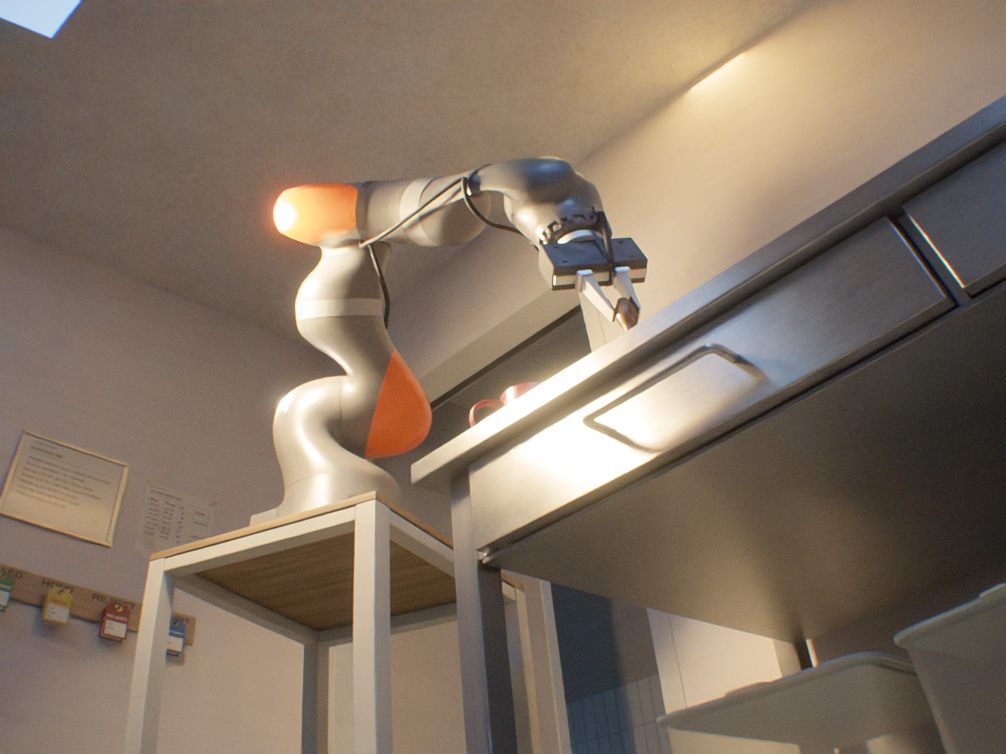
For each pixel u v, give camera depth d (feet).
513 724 2.972
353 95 8.396
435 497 10.969
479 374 9.603
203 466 9.116
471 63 8.164
